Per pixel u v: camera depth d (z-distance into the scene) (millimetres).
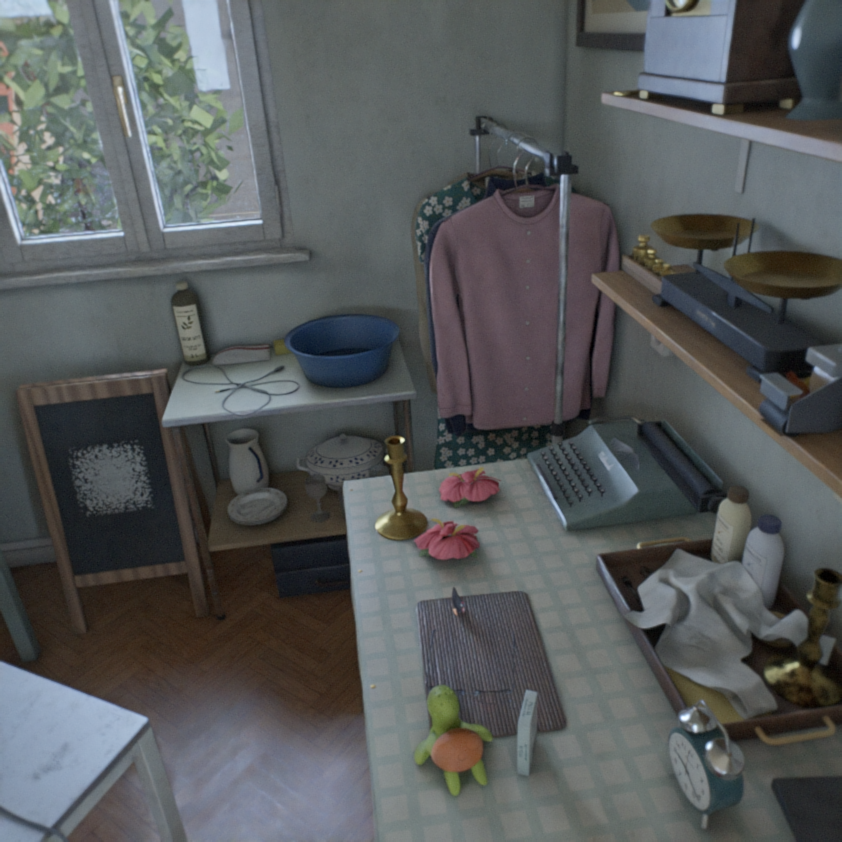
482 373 2016
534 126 2285
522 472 1710
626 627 1265
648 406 1901
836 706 1060
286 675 2201
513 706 1131
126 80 2089
